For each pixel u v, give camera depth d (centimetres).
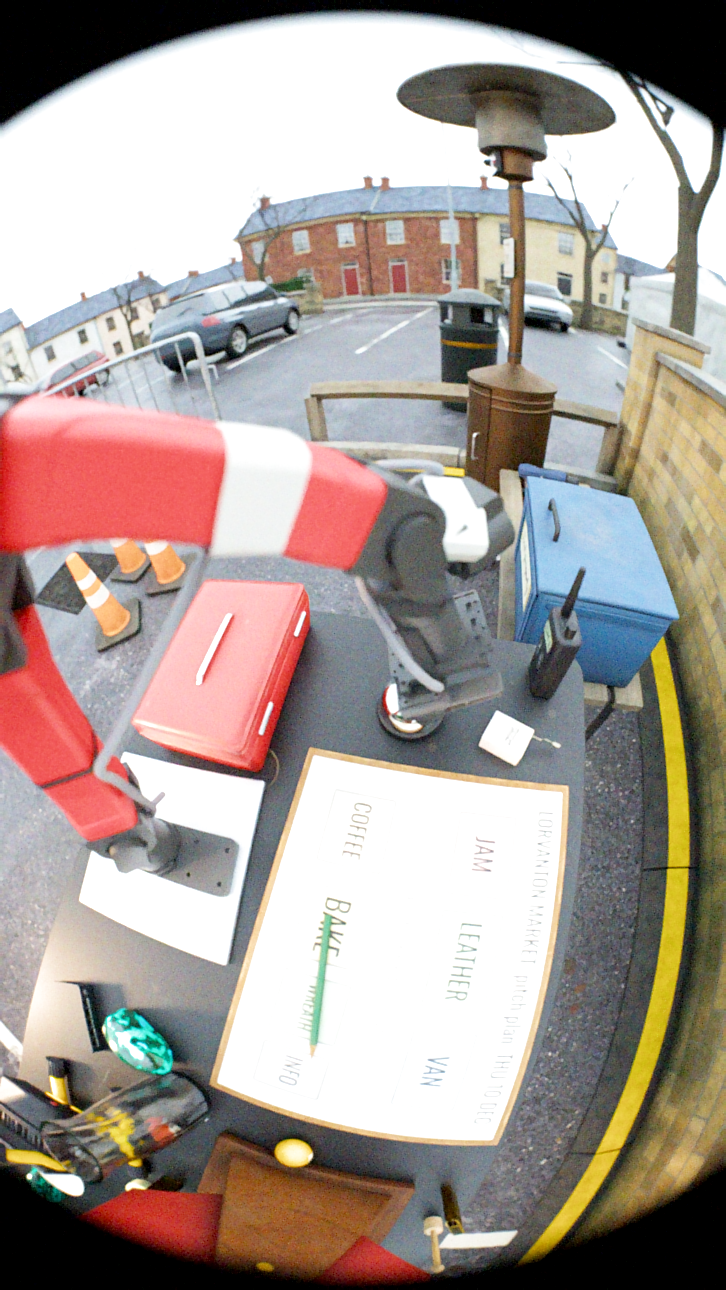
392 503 20.1
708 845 79.4
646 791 100.5
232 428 15.7
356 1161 15.0
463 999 27.2
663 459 139.9
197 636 48.6
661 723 110.3
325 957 30.9
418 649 32.4
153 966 30.6
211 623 49.7
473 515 26.3
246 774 45.3
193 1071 22.4
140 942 32.3
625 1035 53.6
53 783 20.0
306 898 35.5
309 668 54.1
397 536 21.5
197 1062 23.3
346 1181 12.2
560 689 48.0
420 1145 16.2
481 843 37.3
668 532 140.4
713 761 90.3
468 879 35.1
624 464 181.7
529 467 129.1
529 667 50.6
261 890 36.7
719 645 97.5
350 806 41.4
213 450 14.1
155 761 45.9
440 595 29.5
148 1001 27.7
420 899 34.5
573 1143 32.1
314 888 36.1
